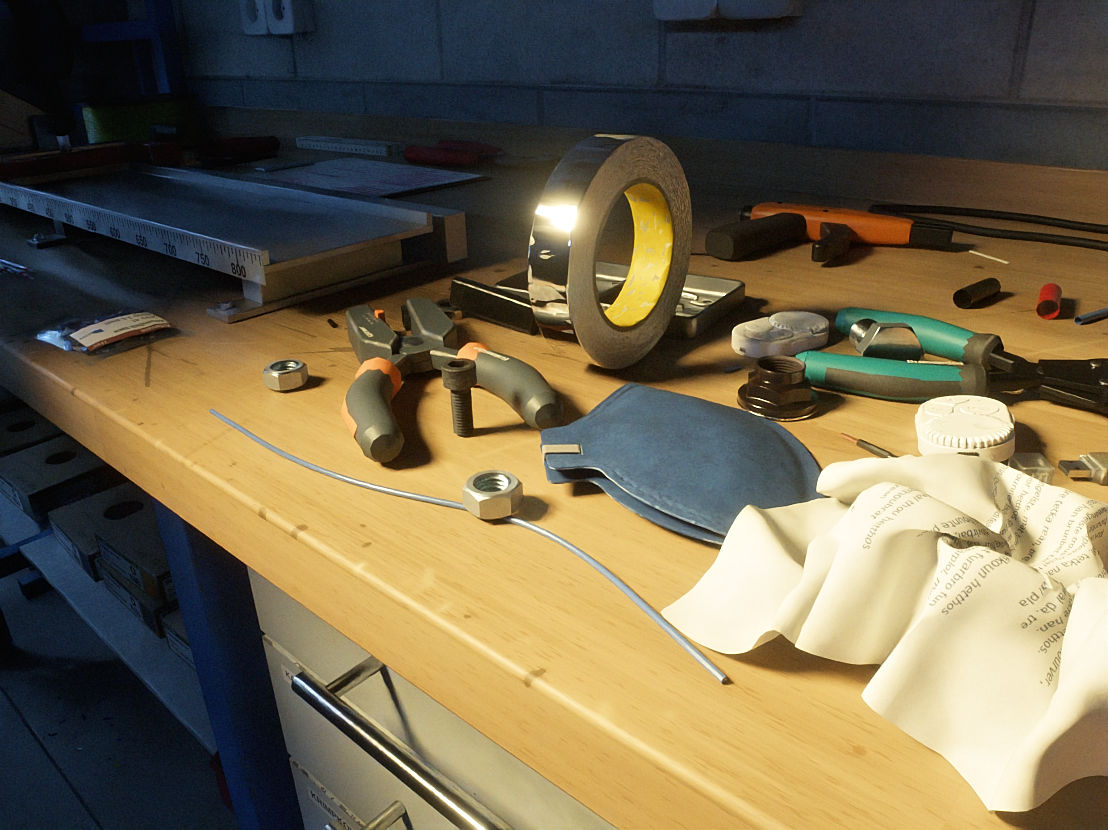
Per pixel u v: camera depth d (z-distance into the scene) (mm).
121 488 1644
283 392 450
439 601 283
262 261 539
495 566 300
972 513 275
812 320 495
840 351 481
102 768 1338
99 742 1389
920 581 237
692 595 277
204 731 1140
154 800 1279
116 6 1880
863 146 884
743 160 948
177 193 802
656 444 347
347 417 386
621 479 327
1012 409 405
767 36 915
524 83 1166
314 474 366
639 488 321
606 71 1070
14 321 581
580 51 1086
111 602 1408
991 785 205
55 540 1587
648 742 225
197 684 1224
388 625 297
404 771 384
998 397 418
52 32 1879
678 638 259
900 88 841
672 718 232
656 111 1039
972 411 371
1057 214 755
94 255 752
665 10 936
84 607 1397
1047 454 363
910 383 406
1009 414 364
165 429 412
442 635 274
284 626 537
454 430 397
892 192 849
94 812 1260
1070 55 735
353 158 1231
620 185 418
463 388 381
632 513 330
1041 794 189
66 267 715
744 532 282
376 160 1236
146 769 1335
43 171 870
